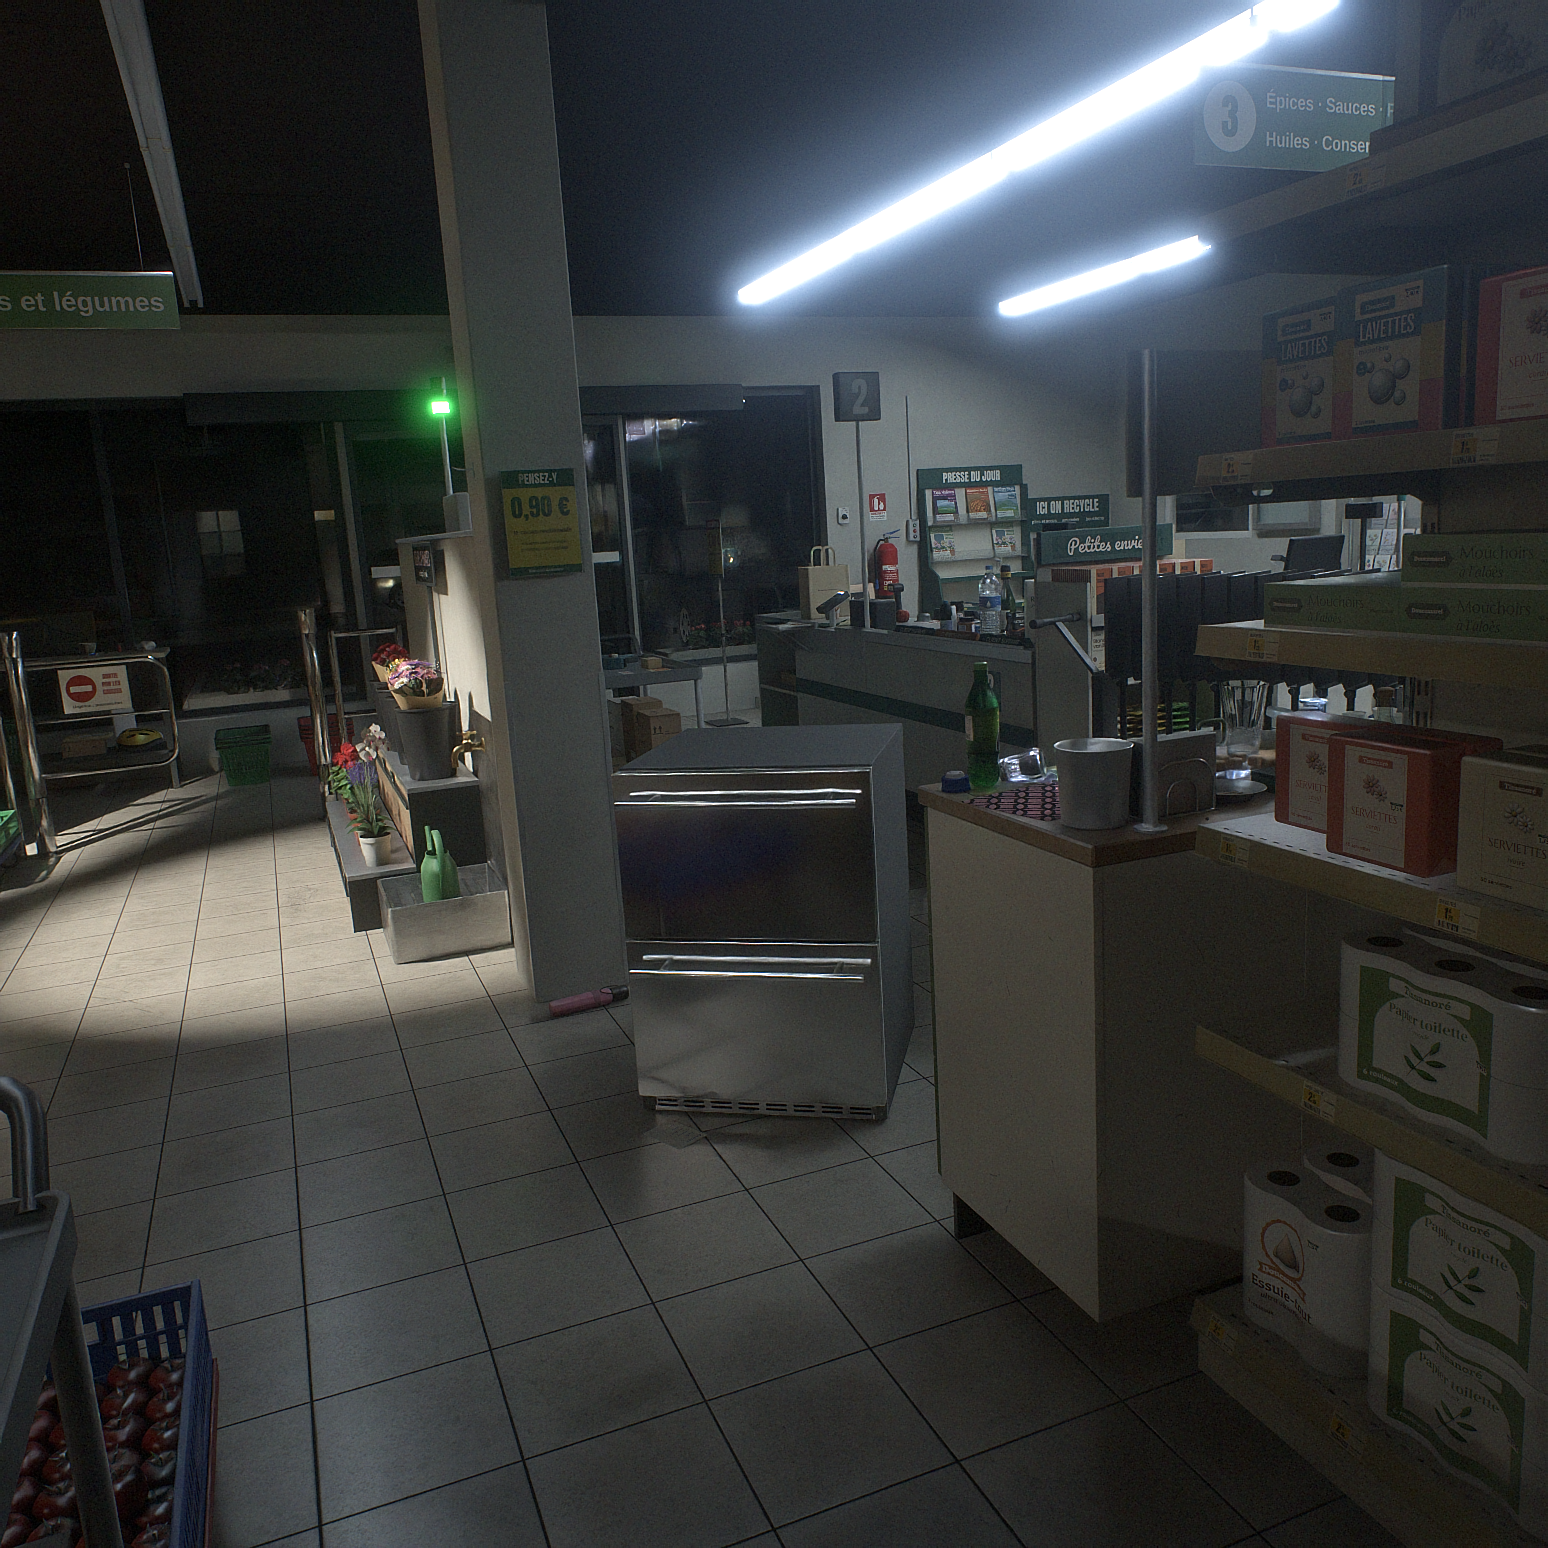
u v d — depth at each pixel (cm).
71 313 498.6
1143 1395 203.0
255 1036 378.1
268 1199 281.7
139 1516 161.3
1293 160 369.2
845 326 980.2
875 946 289.0
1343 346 159.0
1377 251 186.2
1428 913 153.2
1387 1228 170.5
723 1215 263.8
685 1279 242.0
